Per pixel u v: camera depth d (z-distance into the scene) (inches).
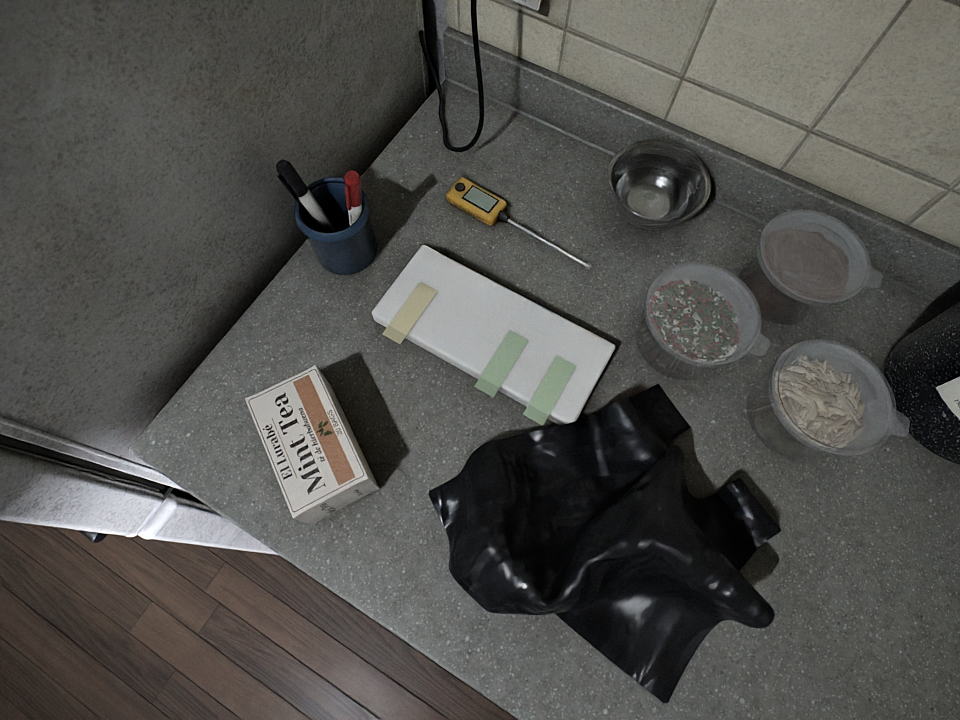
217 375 23.49
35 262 15.97
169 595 53.14
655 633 19.64
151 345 21.73
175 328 22.46
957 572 20.94
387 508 21.48
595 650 19.71
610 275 25.73
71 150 15.32
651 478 18.99
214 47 17.71
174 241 20.18
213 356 23.82
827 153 22.98
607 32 23.74
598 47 24.55
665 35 22.51
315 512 19.73
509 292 24.17
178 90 17.33
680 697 19.19
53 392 18.73
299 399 20.47
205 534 33.56
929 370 21.15
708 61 22.46
